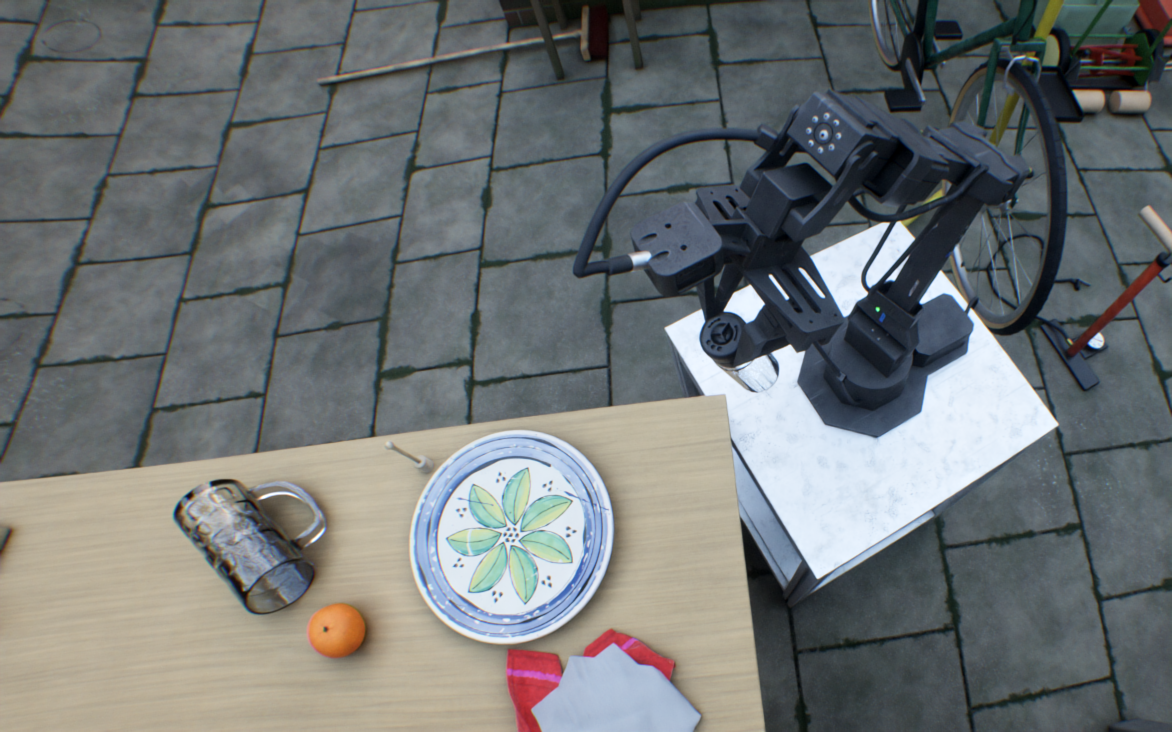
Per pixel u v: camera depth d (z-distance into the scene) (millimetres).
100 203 2054
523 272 1932
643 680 733
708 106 2173
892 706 1526
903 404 946
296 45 2340
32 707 733
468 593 781
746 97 2189
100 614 772
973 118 2174
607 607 790
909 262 743
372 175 2085
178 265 1963
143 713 730
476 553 798
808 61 2262
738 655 773
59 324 1879
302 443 1742
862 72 2245
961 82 2241
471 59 2286
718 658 771
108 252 1980
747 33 2320
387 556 806
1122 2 2175
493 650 769
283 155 2130
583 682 734
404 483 840
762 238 387
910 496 910
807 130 346
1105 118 2203
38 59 2284
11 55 2288
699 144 2107
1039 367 1833
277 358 1838
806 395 956
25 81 2244
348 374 1817
